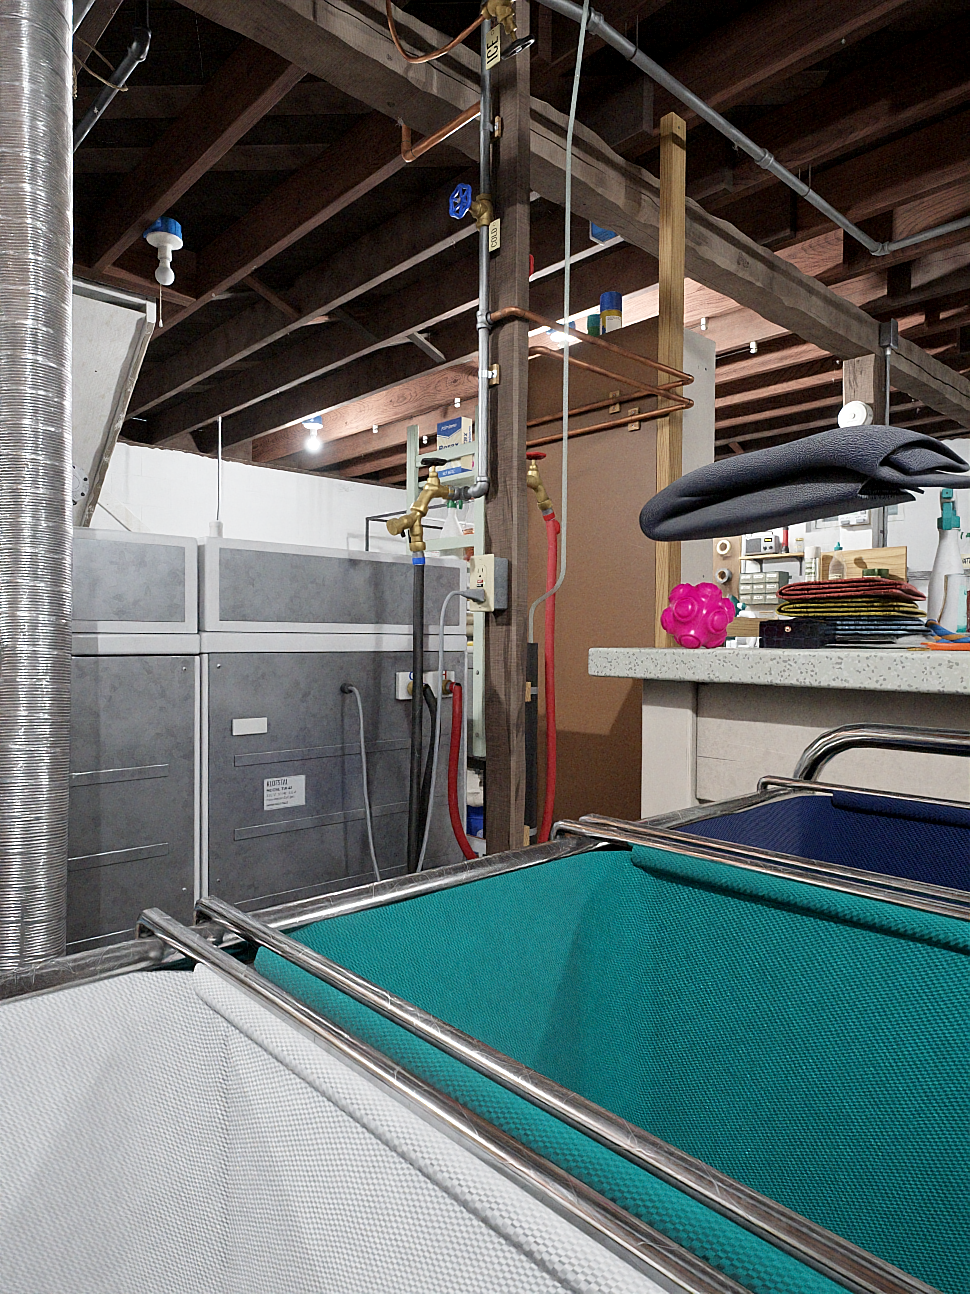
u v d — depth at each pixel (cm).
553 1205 14.9
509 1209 15.5
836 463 70.2
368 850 174.8
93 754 136.7
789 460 73.7
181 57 218.7
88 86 230.5
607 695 226.7
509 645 165.3
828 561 355.7
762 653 71.0
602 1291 13.7
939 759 65.2
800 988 35.7
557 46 192.1
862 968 33.7
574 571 235.3
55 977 26.7
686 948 40.1
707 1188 15.2
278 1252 23.1
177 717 146.3
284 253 330.0
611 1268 13.8
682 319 214.5
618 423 220.6
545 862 42.2
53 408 118.7
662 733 83.4
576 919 41.4
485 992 36.9
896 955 32.7
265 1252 23.7
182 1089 26.5
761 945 37.1
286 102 236.9
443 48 135.4
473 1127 16.9
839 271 300.9
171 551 144.8
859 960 33.8
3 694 114.2
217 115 223.3
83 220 300.7
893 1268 13.1
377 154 237.6
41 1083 24.6
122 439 574.7
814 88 229.3
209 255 321.1
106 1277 26.0
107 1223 26.0
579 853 44.0
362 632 172.8
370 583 173.7
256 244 292.5
